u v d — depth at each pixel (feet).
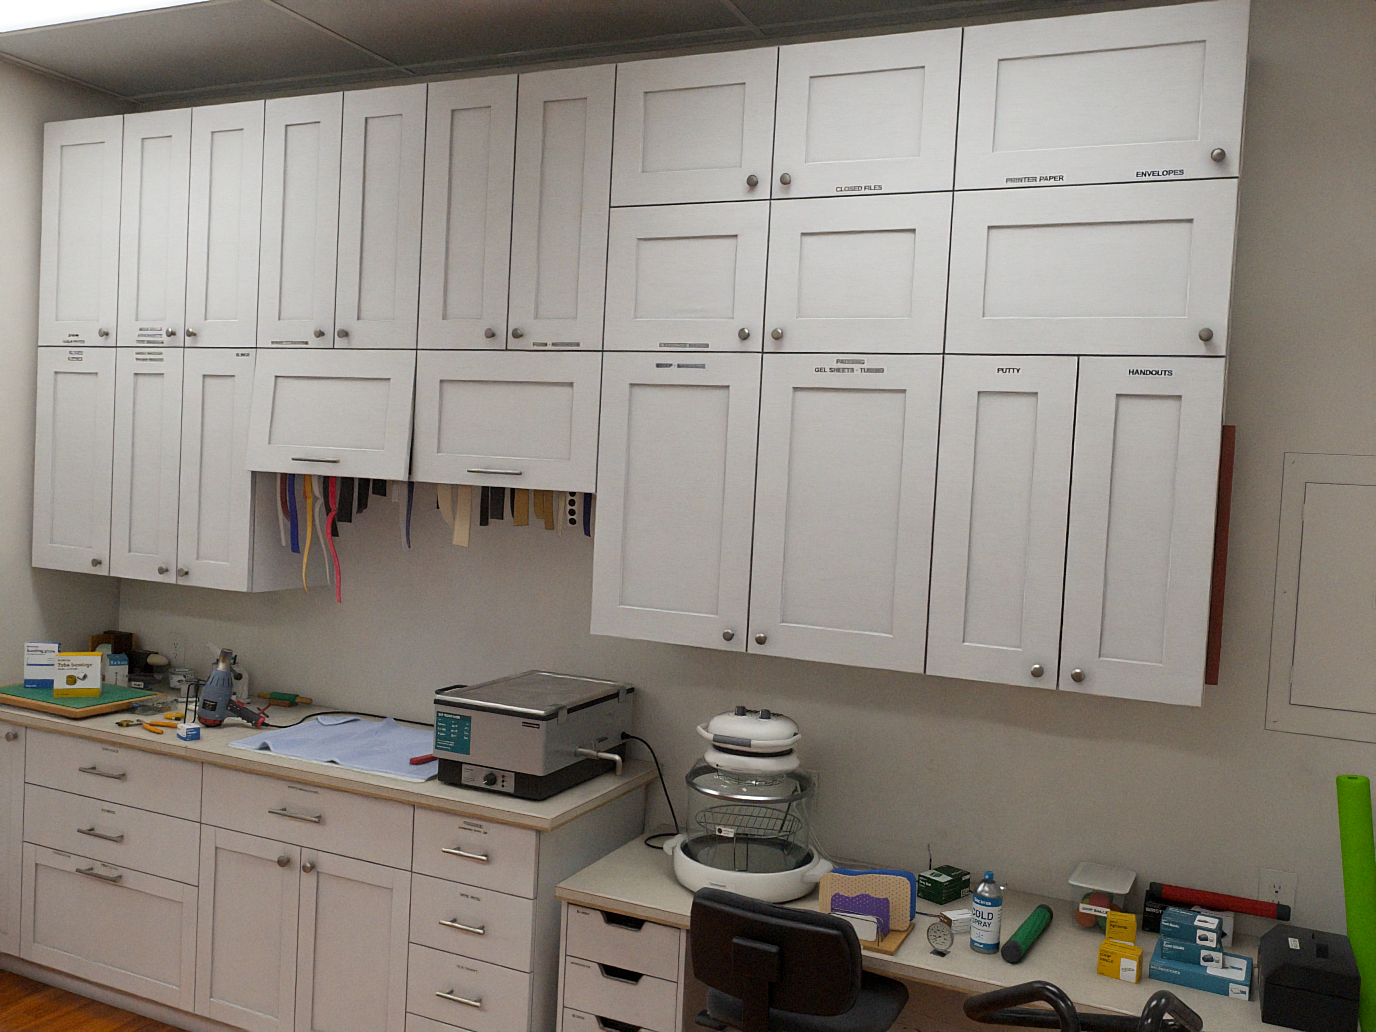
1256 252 9.495
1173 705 9.806
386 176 11.468
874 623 9.541
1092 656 8.830
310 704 13.573
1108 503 8.766
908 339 9.362
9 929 12.705
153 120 12.695
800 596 9.797
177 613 14.441
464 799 10.175
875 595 9.534
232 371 12.291
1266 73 9.443
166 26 11.715
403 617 13.038
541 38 11.515
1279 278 9.430
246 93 13.787
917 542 9.359
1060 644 9.498
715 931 8.262
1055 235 8.914
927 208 9.282
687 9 10.591
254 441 12.079
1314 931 8.289
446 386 11.220
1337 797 8.710
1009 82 9.034
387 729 12.327
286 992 11.115
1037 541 8.980
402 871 10.534
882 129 9.446
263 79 13.276
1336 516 9.271
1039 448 8.962
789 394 9.779
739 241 9.939
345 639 13.377
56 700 12.582
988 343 9.106
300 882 11.022
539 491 11.015
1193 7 8.472
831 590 9.685
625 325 10.395
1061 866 10.197
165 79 13.462
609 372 10.468
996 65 9.046
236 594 14.041
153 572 12.807
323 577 13.273
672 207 10.188
